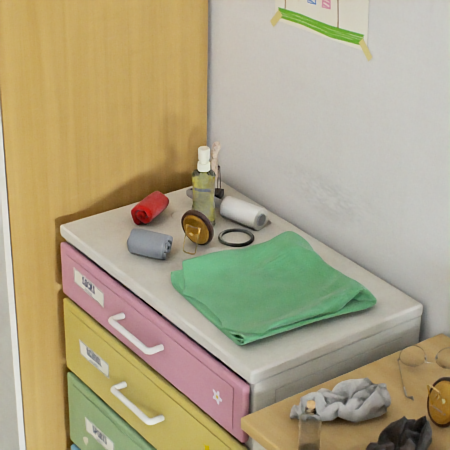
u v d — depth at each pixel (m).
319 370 2.519
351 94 2.658
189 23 2.963
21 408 3.133
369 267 2.767
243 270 2.699
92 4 2.786
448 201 2.504
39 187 2.898
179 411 2.655
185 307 2.601
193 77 3.034
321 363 2.514
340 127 2.717
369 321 2.564
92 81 2.867
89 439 3.078
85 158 2.942
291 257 2.706
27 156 2.845
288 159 2.903
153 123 3.018
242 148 3.044
